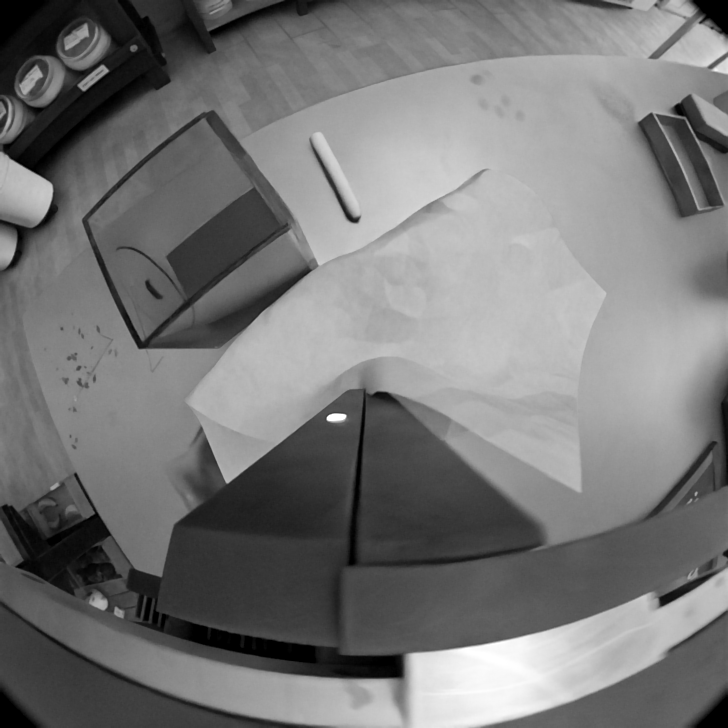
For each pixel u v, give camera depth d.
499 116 0.174
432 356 0.171
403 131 0.174
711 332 0.188
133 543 0.185
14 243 0.906
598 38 1.000
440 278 0.153
